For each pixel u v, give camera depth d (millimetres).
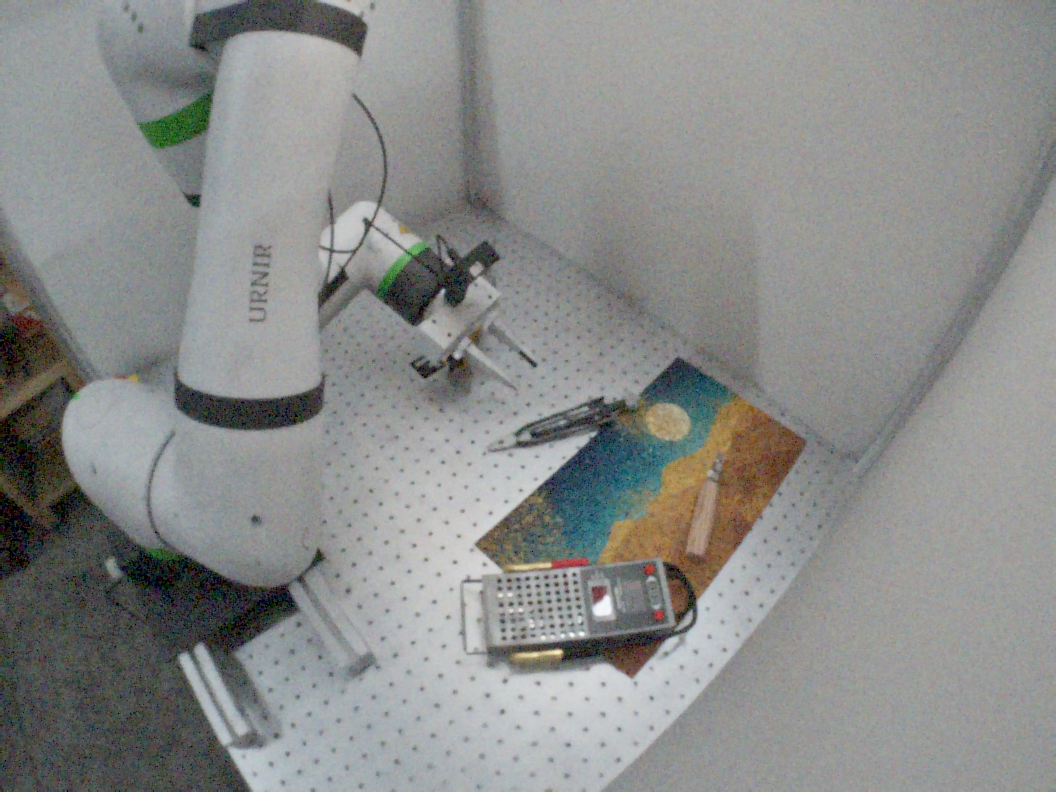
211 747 995
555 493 691
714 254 760
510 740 483
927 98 408
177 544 364
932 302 520
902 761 84
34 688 961
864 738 111
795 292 681
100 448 365
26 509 1224
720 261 758
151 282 741
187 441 329
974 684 81
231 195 297
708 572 616
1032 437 139
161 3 265
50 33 402
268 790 414
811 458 733
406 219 1076
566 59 762
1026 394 170
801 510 675
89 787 820
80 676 1033
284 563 374
